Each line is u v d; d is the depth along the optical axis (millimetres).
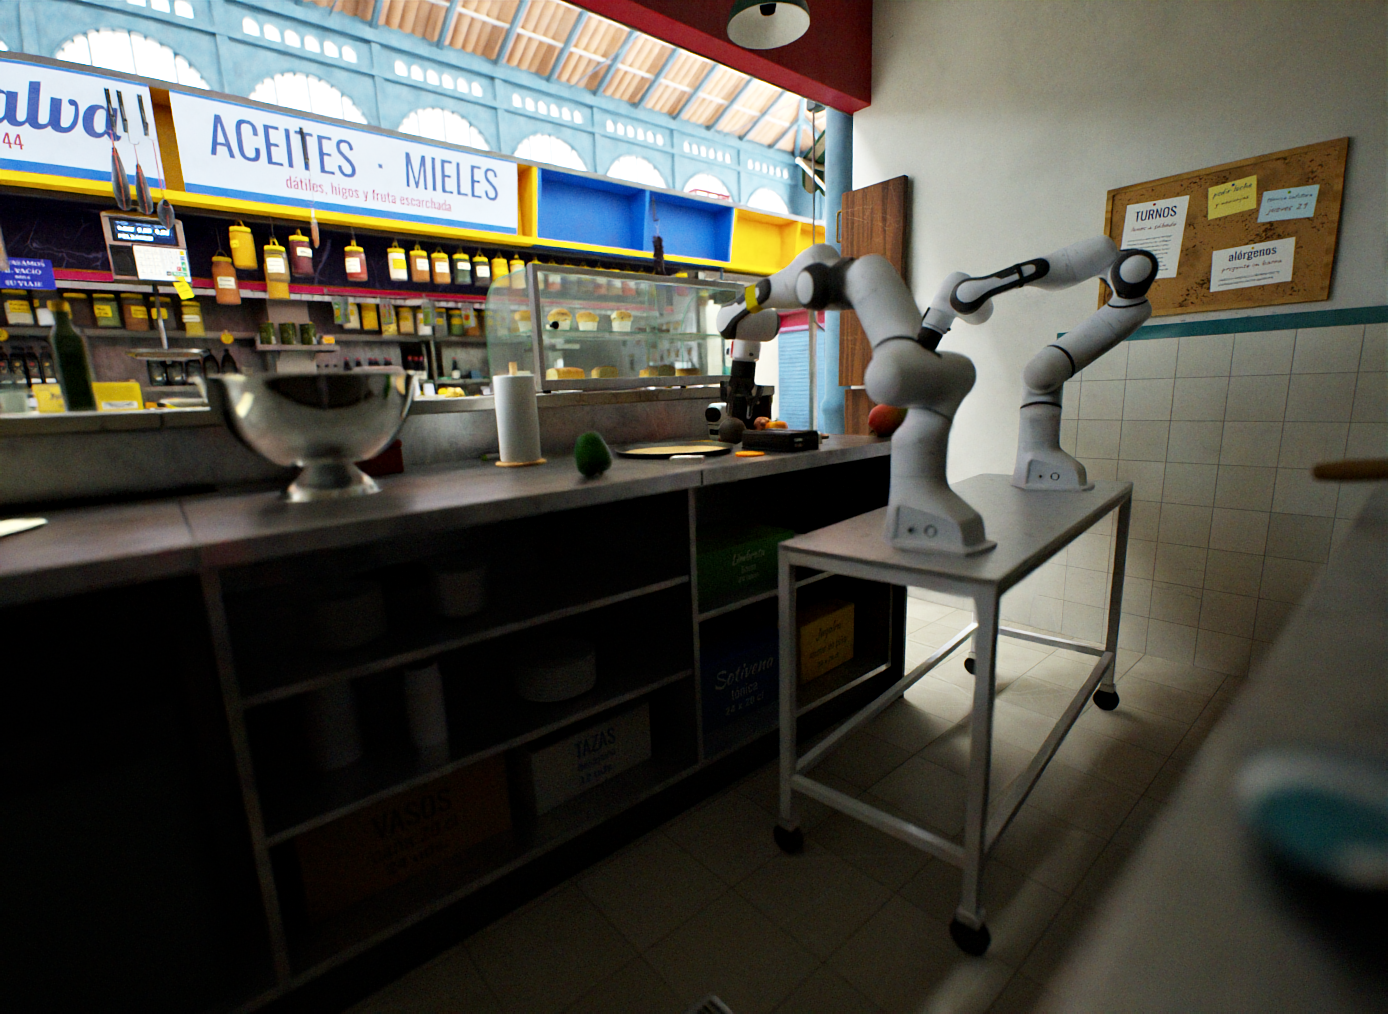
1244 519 2167
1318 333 1965
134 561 823
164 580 1444
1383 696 347
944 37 2676
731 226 7040
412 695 1243
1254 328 2073
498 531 1952
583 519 1876
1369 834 209
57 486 1314
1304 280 1965
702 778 1683
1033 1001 1114
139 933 941
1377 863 200
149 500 1287
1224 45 2029
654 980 1182
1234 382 2133
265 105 4228
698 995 1149
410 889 1241
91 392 1265
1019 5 2448
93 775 885
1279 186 1975
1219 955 198
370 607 1152
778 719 1822
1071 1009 184
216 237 4765
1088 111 2331
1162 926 210
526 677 1421
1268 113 1977
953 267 2796
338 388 1107
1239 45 2002
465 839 1340
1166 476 2316
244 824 1233
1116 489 1816
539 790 1436
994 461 2790
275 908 1027
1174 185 2168
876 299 1290
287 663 1100
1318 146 1893
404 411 1254
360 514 1034
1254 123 2004
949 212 2772
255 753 1265
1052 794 1659
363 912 1190
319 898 1165
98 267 4379
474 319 6331
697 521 2477
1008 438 2729
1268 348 2056
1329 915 211
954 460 2930
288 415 1092
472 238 5398
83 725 870
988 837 1229
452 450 1830
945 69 2692
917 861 1447
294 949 1116
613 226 6381
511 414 1607
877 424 2035
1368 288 1873
